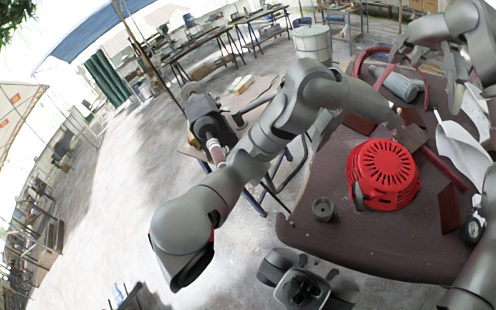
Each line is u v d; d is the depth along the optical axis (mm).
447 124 302
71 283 1128
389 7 3115
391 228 285
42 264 1187
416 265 209
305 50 1180
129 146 2699
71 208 2226
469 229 163
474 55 66
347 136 472
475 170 227
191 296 981
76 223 1890
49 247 1340
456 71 109
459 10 61
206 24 4737
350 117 492
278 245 1102
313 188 411
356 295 325
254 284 964
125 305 751
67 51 3028
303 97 198
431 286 519
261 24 5521
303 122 215
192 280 163
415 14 1246
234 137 707
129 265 1245
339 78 208
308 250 327
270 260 460
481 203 73
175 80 4075
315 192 403
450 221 197
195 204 193
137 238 1436
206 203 204
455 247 181
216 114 619
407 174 325
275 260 457
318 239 327
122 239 1470
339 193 380
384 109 197
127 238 1464
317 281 342
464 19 60
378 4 3252
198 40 2563
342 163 426
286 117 208
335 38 2365
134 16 13050
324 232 336
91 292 1045
